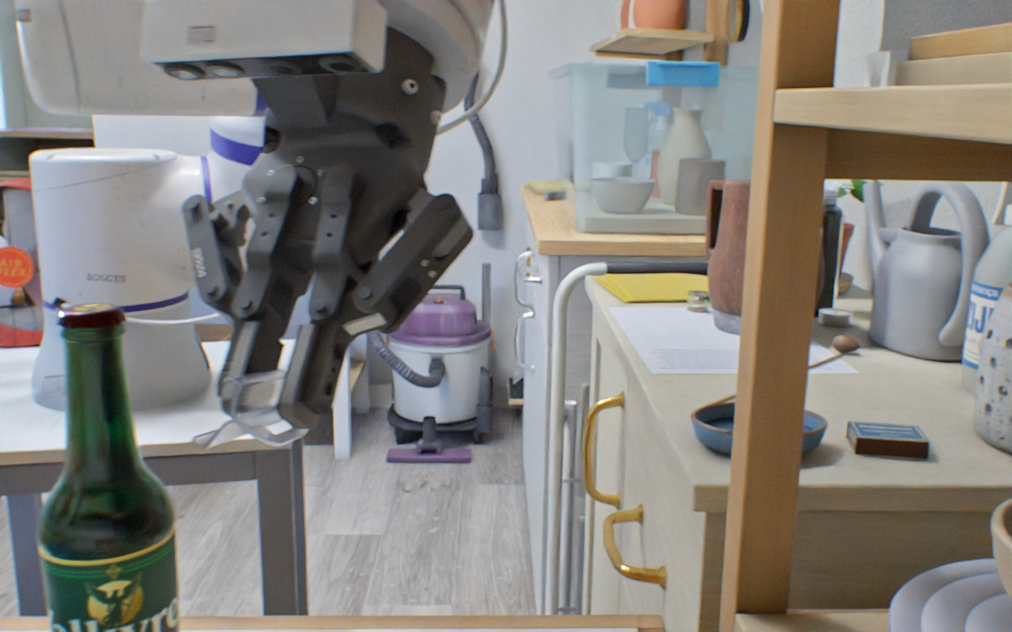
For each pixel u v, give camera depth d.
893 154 0.540
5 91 5.483
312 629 0.596
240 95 0.538
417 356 2.965
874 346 1.040
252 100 0.545
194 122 3.172
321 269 0.377
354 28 0.330
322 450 2.985
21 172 5.263
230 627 0.596
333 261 0.374
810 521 0.676
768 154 0.525
